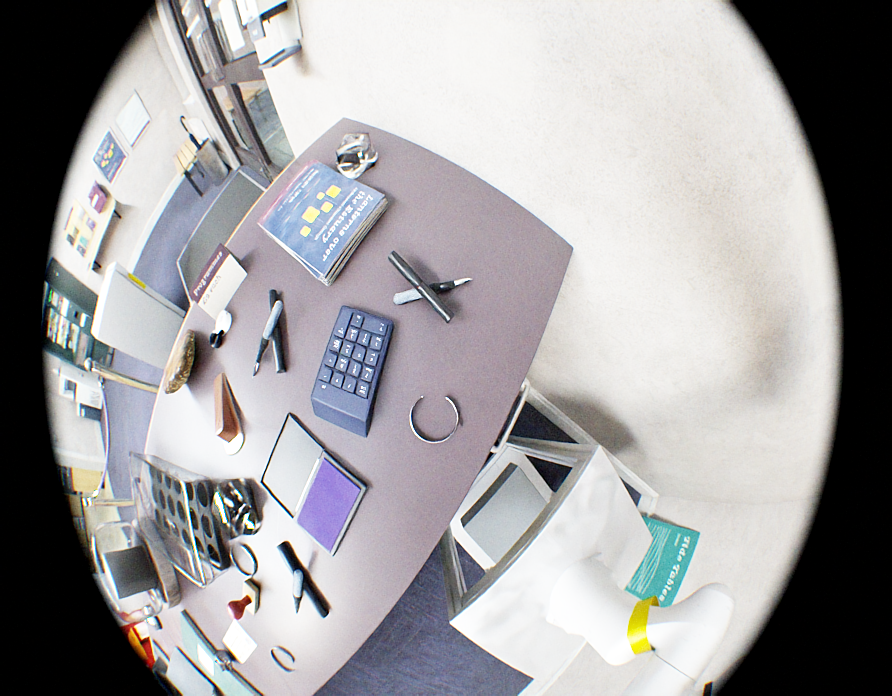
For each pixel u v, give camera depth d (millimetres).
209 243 1321
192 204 1448
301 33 260
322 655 177
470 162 412
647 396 522
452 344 320
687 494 663
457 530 897
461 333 325
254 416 272
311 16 221
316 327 312
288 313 314
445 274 345
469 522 822
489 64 236
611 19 90
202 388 268
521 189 391
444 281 342
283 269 331
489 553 790
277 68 375
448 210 376
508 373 316
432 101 340
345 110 452
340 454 275
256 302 314
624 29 89
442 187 389
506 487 865
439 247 356
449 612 349
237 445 254
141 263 1223
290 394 286
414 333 320
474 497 940
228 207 1420
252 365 290
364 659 736
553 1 114
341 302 324
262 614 181
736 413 246
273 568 215
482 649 813
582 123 228
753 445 200
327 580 225
